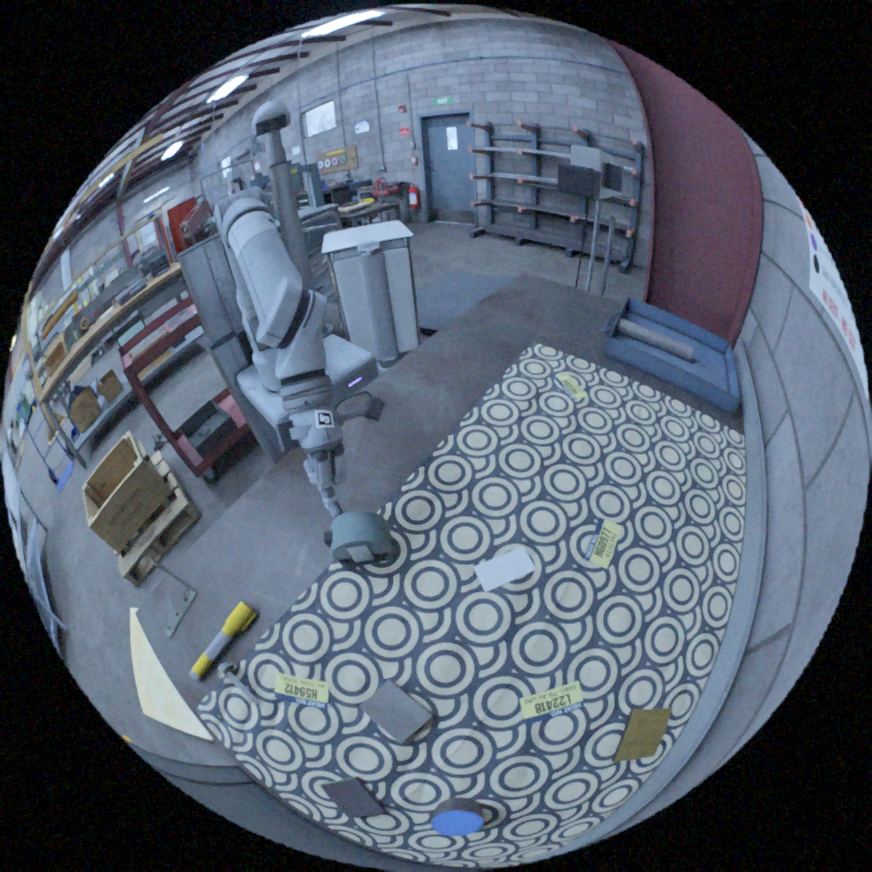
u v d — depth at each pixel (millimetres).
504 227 4051
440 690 303
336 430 348
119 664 768
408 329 1684
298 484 507
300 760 229
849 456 107
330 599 382
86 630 802
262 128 405
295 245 695
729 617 288
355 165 4847
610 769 192
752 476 412
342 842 120
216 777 141
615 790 159
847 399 119
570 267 3359
